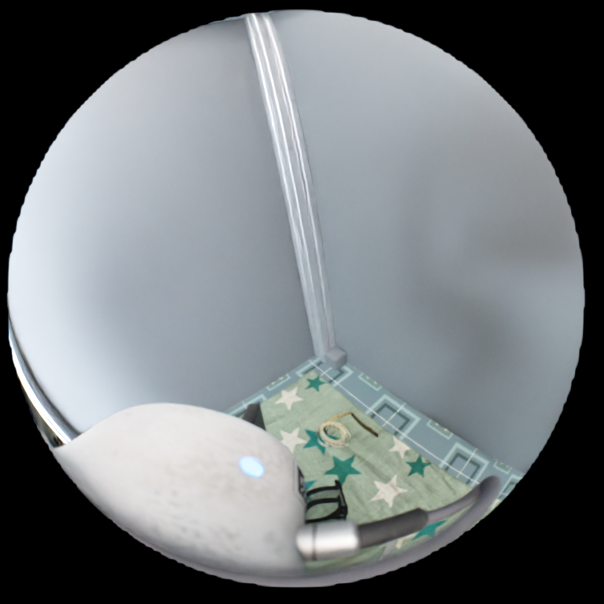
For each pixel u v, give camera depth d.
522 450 0.168
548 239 0.117
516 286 0.175
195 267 0.360
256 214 0.389
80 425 0.280
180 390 0.412
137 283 0.310
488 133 0.124
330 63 0.209
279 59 0.248
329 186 0.356
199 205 0.329
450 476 0.258
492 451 0.243
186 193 0.310
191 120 0.264
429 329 0.314
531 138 0.065
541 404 0.148
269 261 0.436
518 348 0.189
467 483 0.227
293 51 0.229
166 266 0.331
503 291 0.193
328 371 0.551
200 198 0.325
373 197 0.298
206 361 0.427
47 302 0.212
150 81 0.183
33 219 0.147
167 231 0.314
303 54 0.224
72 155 0.163
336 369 0.544
